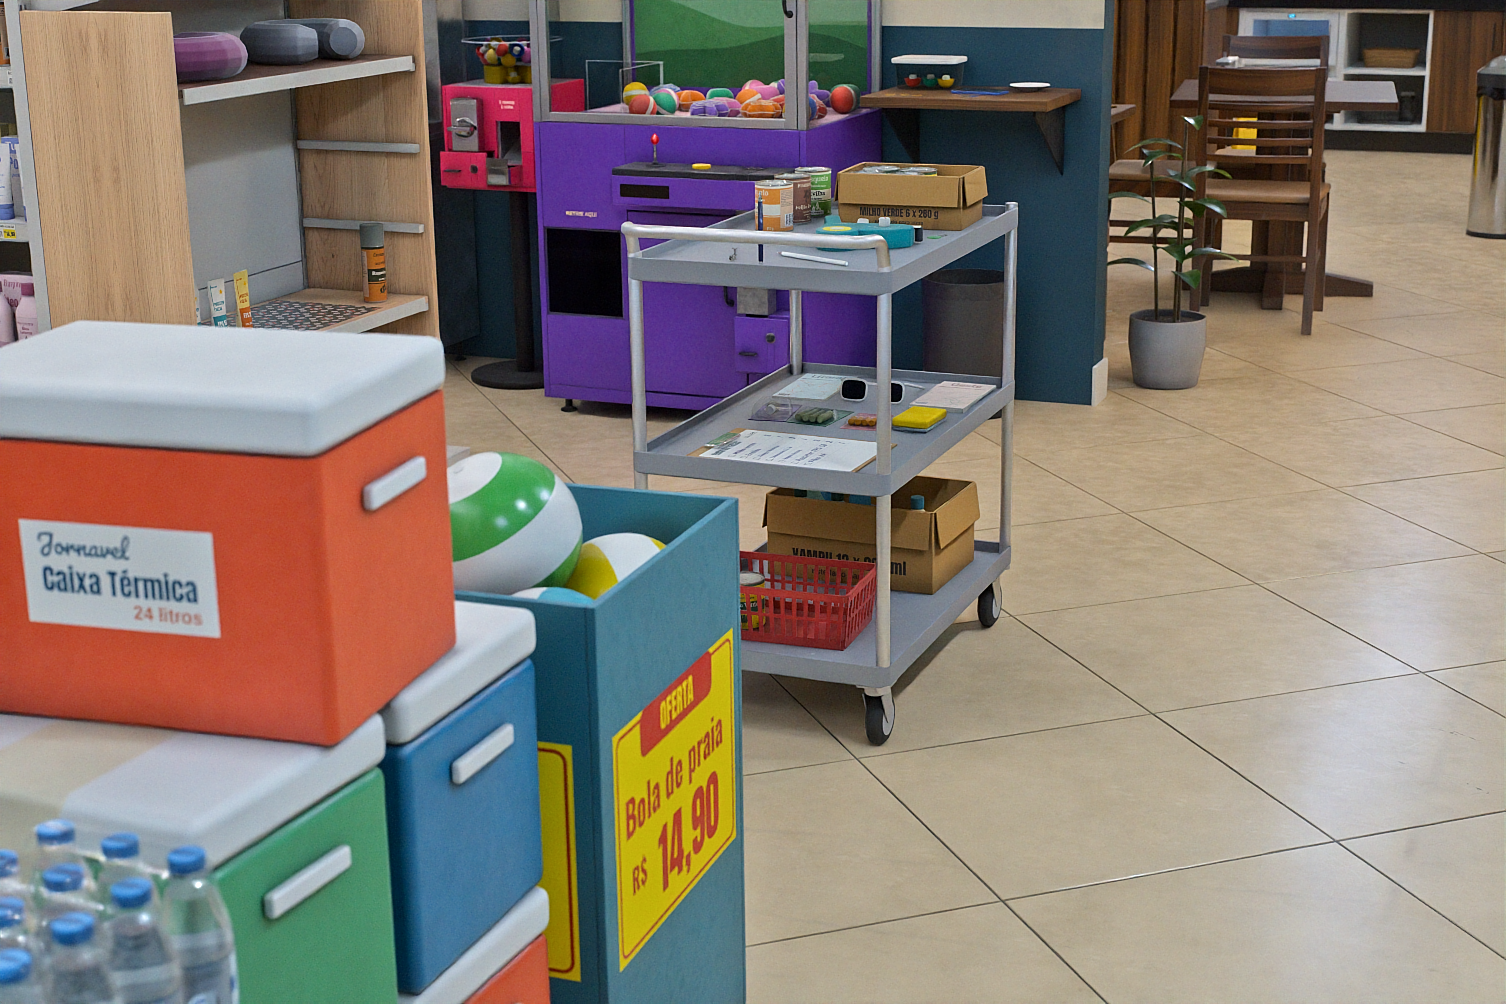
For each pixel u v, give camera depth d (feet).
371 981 6.933
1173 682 13.862
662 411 21.114
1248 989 10.042
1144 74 35.461
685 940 9.137
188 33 14.259
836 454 12.928
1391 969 10.207
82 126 13.476
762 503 17.957
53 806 6.215
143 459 6.447
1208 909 10.824
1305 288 24.100
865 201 13.866
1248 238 30.597
